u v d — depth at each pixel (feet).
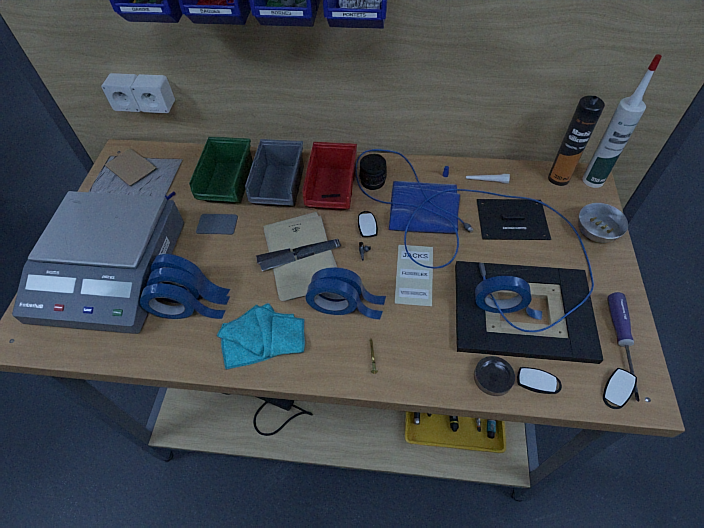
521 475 4.622
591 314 3.030
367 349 3.006
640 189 4.144
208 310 3.173
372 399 2.821
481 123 3.774
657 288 6.606
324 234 3.516
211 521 5.128
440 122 3.809
